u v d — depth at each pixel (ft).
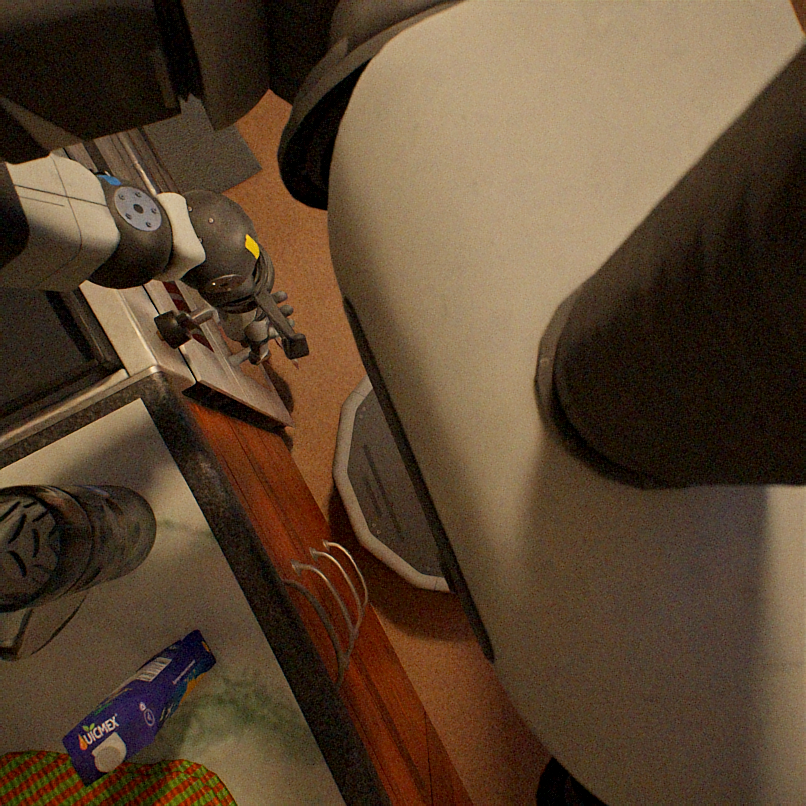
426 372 0.750
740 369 0.342
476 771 4.893
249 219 1.678
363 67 0.810
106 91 0.921
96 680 2.064
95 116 0.959
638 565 0.674
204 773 2.025
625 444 0.546
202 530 2.108
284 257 5.283
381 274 0.767
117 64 0.873
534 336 0.698
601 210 0.709
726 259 0.315
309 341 5.214
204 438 2.234
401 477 4.301
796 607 0.668
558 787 0.964
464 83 0.723
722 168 0.324
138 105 0.941
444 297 0.725
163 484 2.122
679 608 0.668
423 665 4.964
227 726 2.049
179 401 2.188
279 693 2.058
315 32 0.914
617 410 0.509
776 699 0.659
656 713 0.670
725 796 0.657
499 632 0.769
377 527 4.268
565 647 0.702
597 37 0.727
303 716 2.051
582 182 0.712
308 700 2.065
